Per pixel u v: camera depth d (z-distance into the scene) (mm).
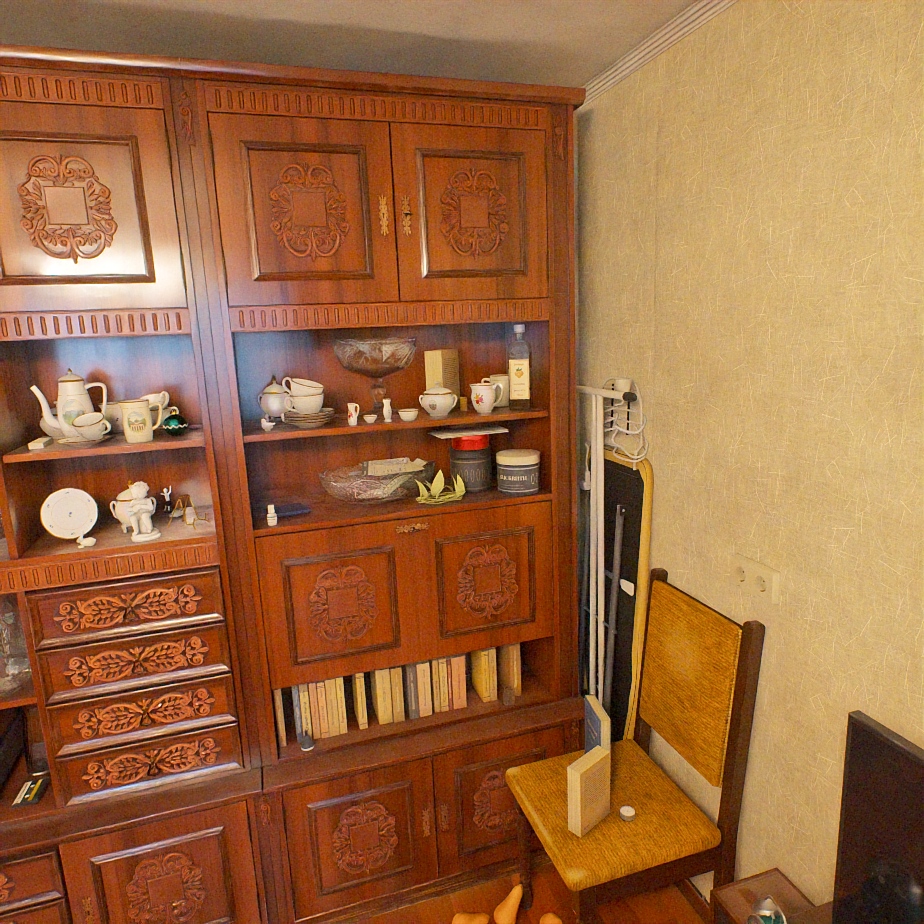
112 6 1497
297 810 1891
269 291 1683
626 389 2021
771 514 1562
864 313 1274
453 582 1987
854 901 1144
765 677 1637
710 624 1721
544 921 1928
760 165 1486
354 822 1952
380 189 1723
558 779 1895
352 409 1848
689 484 1851
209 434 1700
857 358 1299
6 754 1860
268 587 1817
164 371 1963
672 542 1957
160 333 1622
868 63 1215
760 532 1603
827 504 1404
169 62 1511
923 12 1111
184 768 1823
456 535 1963
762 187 1487
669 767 2096
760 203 1497
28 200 1488
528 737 2092
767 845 1693
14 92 1450
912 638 1247
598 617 2227
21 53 1424
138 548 1694
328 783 1906
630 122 1945
